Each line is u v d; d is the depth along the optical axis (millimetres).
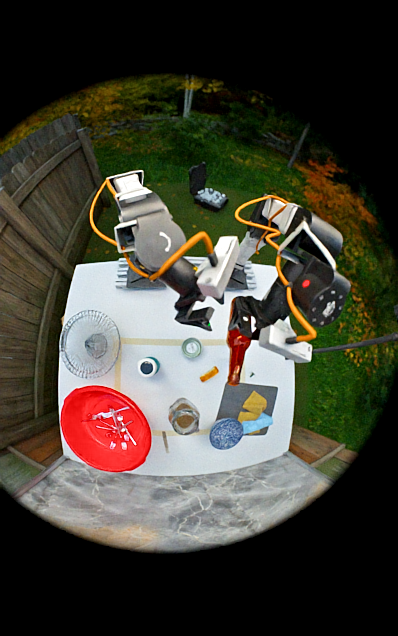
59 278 1248
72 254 1463
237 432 493
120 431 541
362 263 1673
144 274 235
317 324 131
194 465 498
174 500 322
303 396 1151
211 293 170
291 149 3410
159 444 539
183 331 688
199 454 516
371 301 1401
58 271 1221
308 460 418
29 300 927
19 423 654
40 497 187
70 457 497
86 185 1405
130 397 607
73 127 746
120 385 622
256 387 598
